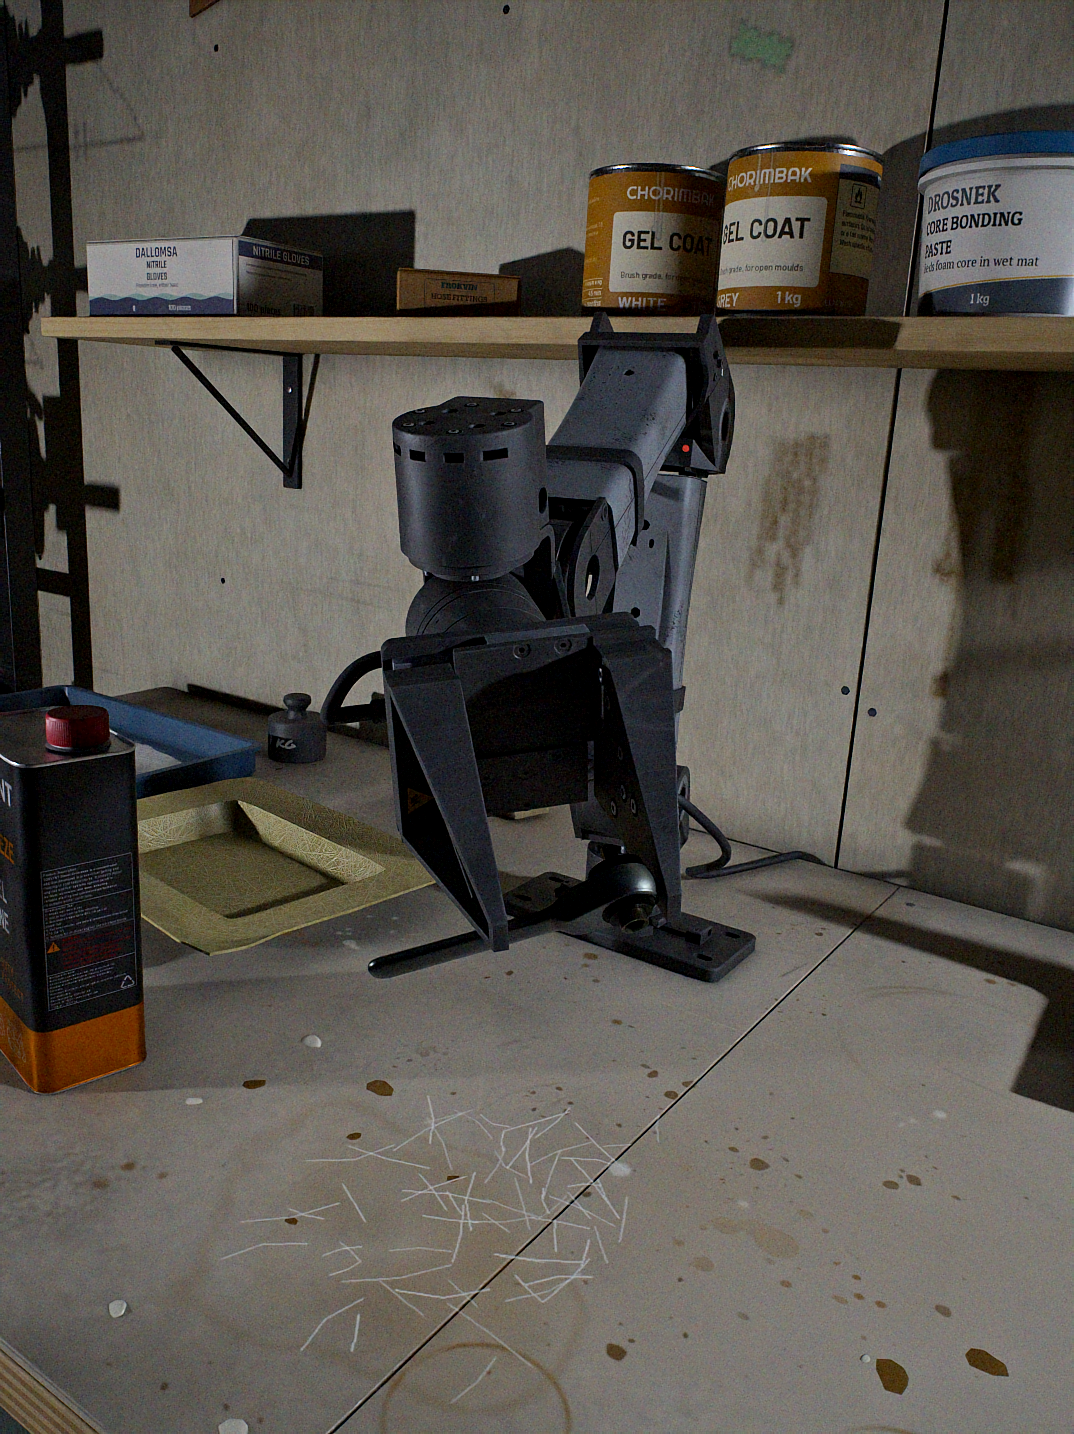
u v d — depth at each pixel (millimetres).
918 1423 454
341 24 1176
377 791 1160
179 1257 520
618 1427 445
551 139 1062
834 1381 472
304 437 1309
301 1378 459
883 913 934
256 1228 541
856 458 954
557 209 1072
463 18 1093
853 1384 471
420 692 401
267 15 1229
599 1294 512
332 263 1239
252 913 861
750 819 1070
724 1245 547
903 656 961
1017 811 930
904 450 930
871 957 854
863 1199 585
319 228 1241
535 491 488
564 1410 451
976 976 833
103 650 1600
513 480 471
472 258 1135
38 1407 459
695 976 806
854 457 955
